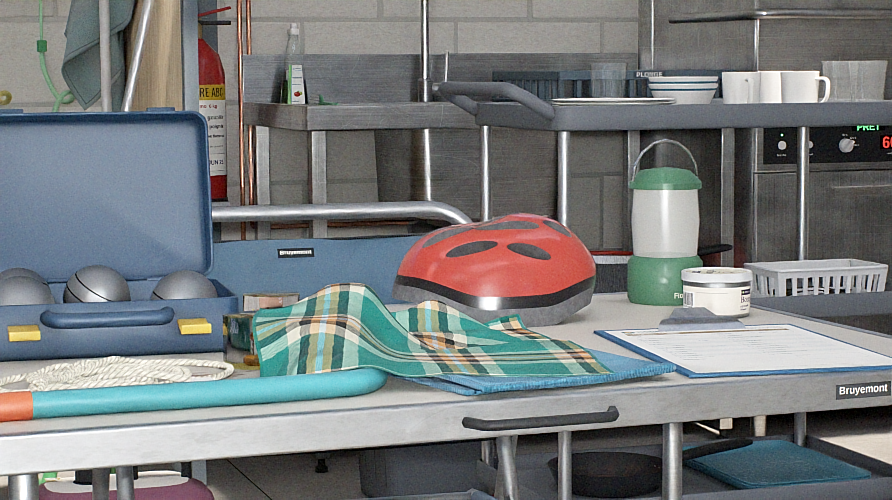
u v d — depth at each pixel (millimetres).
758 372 1783
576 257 2167
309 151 4639
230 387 1637
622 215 5650
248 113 5161
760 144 4925
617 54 5562
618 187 5638
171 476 3574
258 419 1586
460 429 1651
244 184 5261
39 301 1929
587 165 5601
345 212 2608
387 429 1627
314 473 4698
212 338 1952
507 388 1672
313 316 1828
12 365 1883
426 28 5312
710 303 2186
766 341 1976
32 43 5064
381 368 1707
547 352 1848
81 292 2023
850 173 5016
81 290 2023
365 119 4625
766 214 4949
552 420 1647
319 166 4629
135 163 2168
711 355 1882
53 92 5059
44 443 1525
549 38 5528
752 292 3746
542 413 1677
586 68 5535
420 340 1930
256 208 2579
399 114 4651
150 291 2118
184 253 2170
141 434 1552
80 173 2151
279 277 2581
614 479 3616
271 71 5240
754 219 4949
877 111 3590
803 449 3972
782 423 5310
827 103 3555
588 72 4859
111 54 4527
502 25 5479
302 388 1659
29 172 2138
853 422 5317
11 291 1924
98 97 4537
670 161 5409
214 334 1953
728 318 2090
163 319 1903
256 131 5177
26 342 1906
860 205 5035
